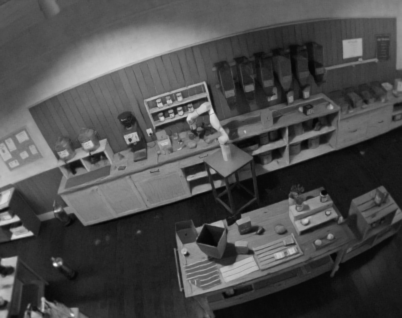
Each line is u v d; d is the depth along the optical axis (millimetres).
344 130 3776
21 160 3606
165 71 3285
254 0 2935
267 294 2495
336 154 4068
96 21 2750
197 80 3438
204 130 3776
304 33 3254
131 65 3150
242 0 2917
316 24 3188
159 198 3902
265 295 2696
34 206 4200
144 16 2848
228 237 2449
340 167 3840
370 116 3711
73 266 3515
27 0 1534
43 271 3501
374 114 3702
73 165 3840
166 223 3829
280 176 4018
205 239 2319
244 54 3328
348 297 2357
